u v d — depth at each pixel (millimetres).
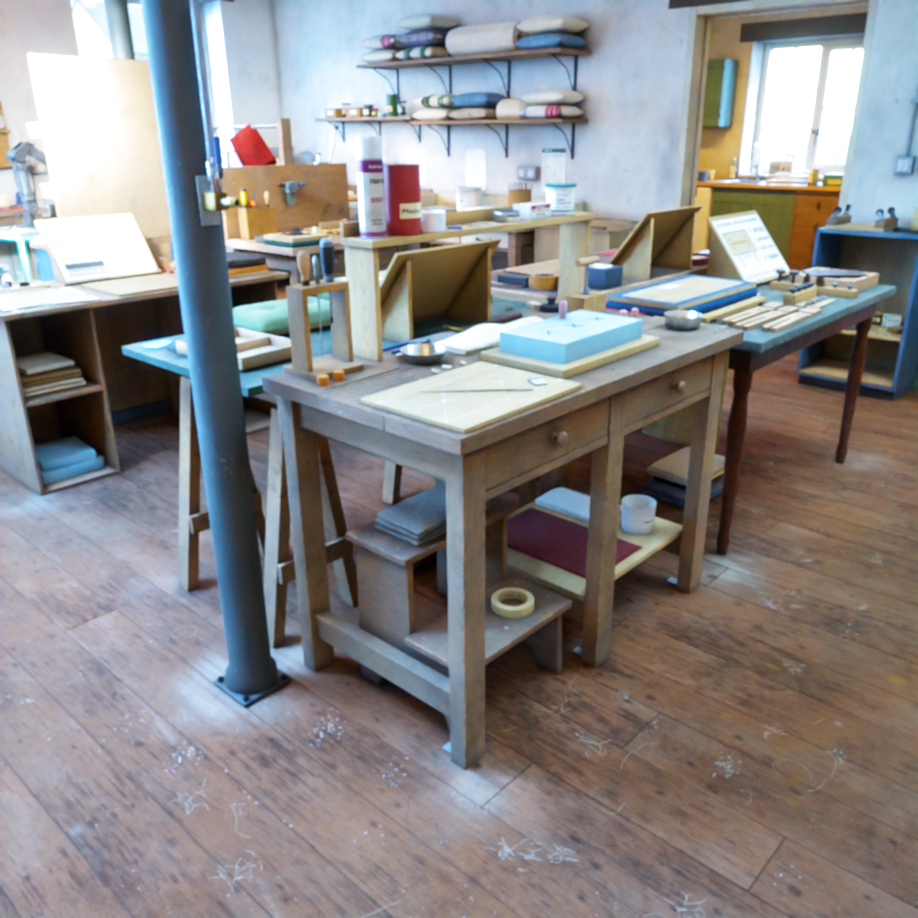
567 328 2109
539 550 2494
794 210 7818
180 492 2617
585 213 2598
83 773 1917
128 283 3618
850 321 3226
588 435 1963
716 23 8380
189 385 2499
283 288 7896
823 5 4603
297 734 2037
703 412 2433
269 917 1562
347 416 1781
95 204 3851
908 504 3267
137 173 3959
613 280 3164
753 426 4136
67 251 3673
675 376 2218
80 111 3704
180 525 2644
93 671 2281
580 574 2357
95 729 2058
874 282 3376
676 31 5074
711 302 2891
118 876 1650
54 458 3492
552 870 1658
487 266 2593
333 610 2565
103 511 3249
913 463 3666
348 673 2265
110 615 2546
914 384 4712
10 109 6139
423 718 2089
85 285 3577
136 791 1863
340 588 2583
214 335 1828
